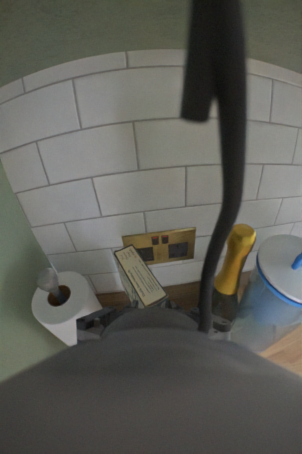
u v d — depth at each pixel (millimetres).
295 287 182
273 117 225
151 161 259
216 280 274
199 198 306
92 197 282
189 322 89
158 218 321
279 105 212
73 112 201
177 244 356
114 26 96
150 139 239
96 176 262
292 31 72
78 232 320
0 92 157
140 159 255
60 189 266
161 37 128
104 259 367
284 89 195
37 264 307
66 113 200
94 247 345
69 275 268
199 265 413
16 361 179
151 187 284
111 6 66
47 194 267
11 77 139
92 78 178
